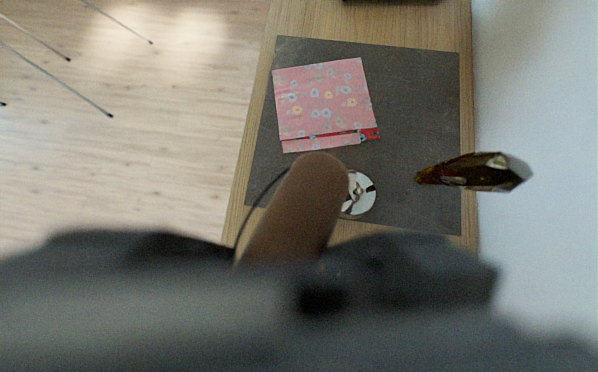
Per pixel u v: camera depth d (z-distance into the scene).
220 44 1.201
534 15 0.205
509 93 0.220
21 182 1.059
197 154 1.066
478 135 0.254
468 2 0.283
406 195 0.230
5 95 1.167
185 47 1.202
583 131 0.155
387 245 0.051
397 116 0.250
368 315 0.059
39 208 1.029
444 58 0.264
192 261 0.060
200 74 1.163
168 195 1.026
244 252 0.101
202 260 0.068
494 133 0.232
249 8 1.248
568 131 0.165
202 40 1.209
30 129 1.119
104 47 1.216
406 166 0.237
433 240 0.052
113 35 1.232
